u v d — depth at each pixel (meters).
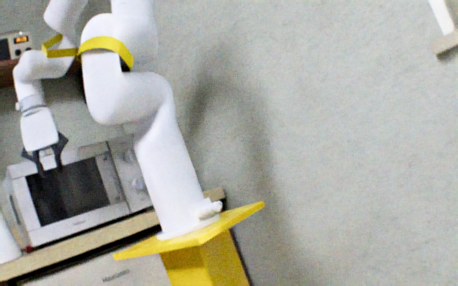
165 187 0.690
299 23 0.923
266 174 1.139
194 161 1.410
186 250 0.676
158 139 0.697
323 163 0.970
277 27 0.979
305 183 1.031
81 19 1.812
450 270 0.741
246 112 1.144
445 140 0.707
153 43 0.721
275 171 1.108
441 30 0.660
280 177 1.098
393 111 0.788
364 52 0.809
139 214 1.275
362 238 0.922
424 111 0.732
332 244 1.002
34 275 0.954
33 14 1.664
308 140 0.991
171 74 1.397
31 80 0.943
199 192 0.719
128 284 1.043
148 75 0.720
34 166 1.103
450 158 0.706
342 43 0.846
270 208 1.159
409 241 0.817
